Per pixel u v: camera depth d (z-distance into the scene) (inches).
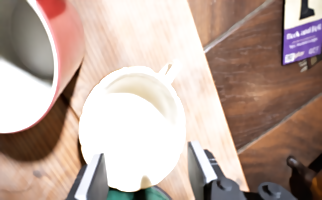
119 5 8.15
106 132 8.99
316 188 43.40
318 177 43.48
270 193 3.10
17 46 7.74
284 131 48.97
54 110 8.98
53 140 9.38
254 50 41.39
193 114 10.19
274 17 39.98
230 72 41.94
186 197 11.74
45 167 9.72
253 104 45.26
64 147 9.58
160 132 9.39
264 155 50.23
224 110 44.49
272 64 43.05
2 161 9.28
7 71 6.95
